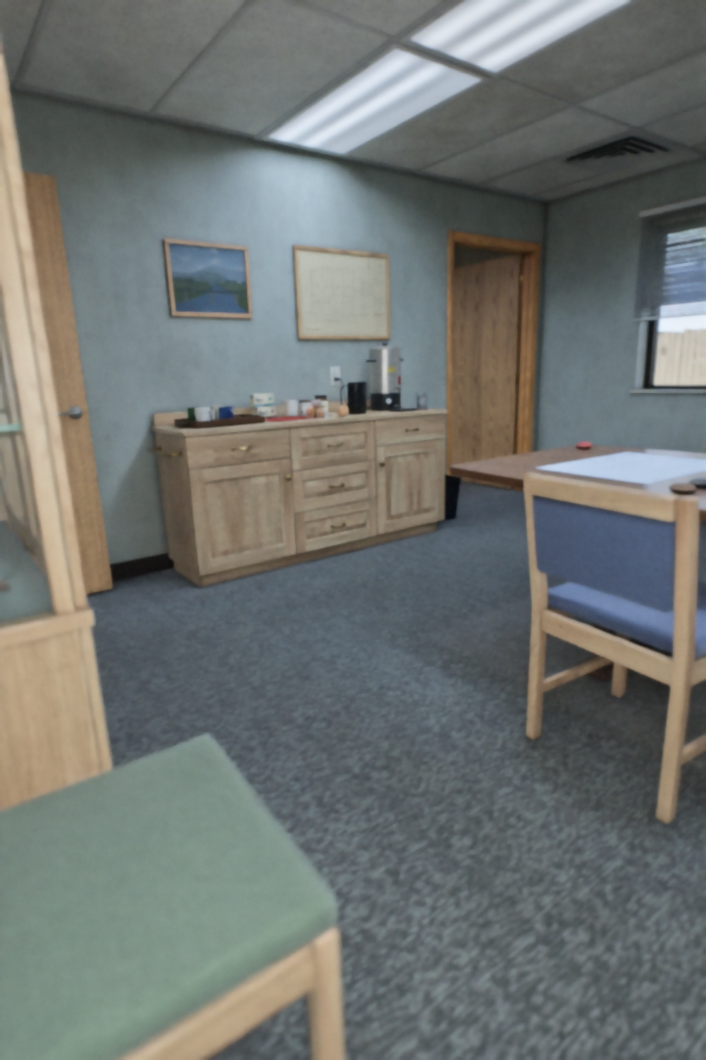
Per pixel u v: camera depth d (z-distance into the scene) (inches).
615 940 47.28
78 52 97.47
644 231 171.06
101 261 122.25
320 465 139.40
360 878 53.84
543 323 204.57
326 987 30.06
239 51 98.75
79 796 37.32
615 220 178.69
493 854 56.01
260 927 28.09
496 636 101.33
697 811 60.52
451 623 107.09
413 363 175.38
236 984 26.95
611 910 49.88
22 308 35.37
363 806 62.75
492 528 169.32
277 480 133.69
